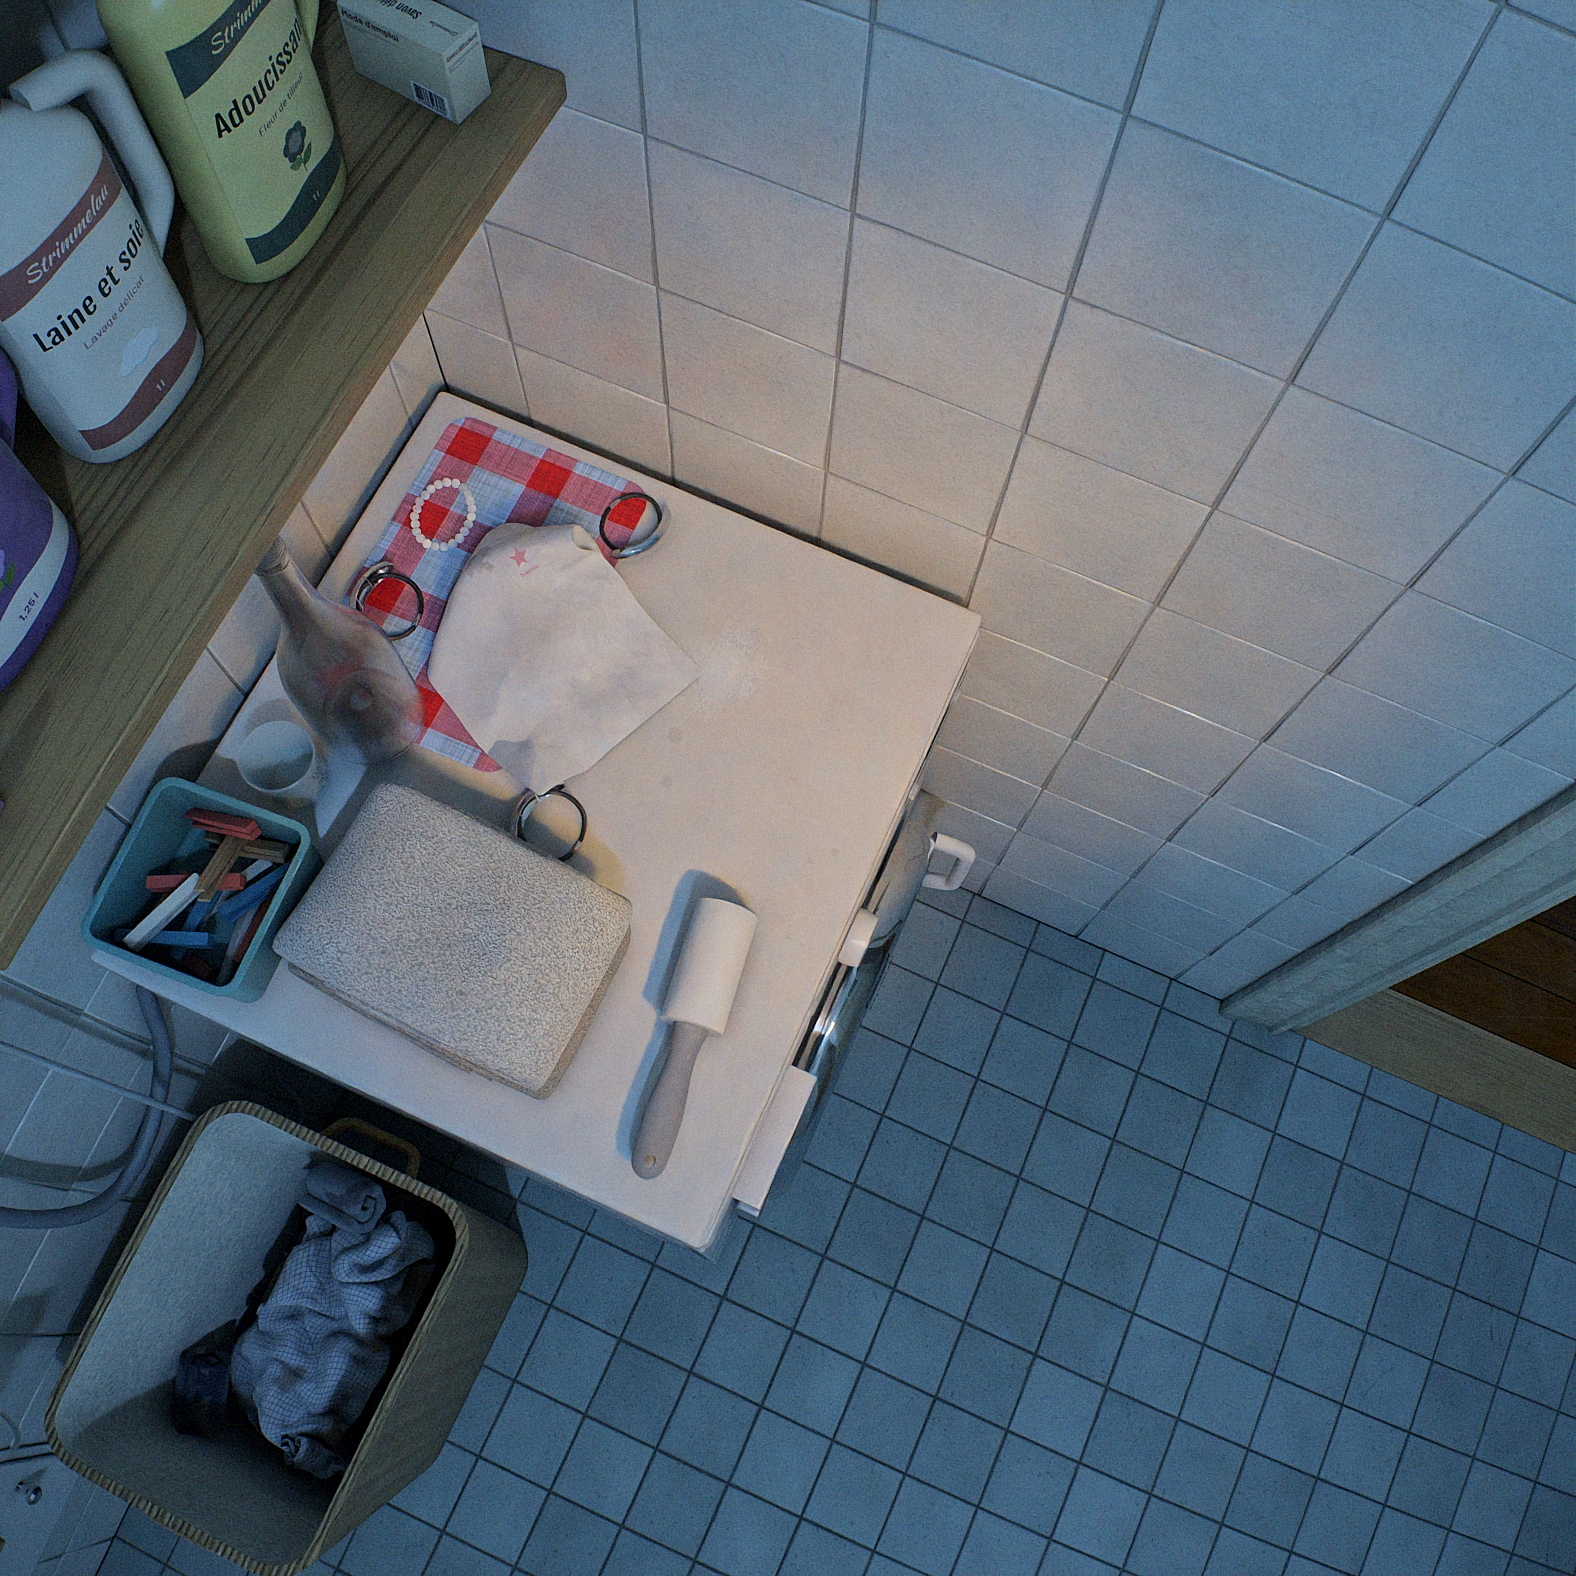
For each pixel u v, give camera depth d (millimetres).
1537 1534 1793
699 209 978
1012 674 1396
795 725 1208
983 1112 1952
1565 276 720
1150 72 726
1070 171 812
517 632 1196
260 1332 1512
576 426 1322
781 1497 1789
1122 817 1592
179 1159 1335
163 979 1119
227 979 1097
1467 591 993
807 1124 1350
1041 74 758
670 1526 1773
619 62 881
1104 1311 1875
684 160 940
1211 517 1045
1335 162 726
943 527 1210
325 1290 1516
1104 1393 1844
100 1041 1240
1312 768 1313
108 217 666
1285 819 1428
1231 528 1046
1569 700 1051
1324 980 1739
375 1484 1373
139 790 1138
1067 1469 1811
